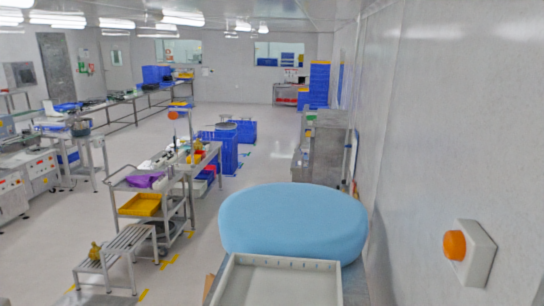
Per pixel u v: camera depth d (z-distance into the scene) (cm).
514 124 46.5
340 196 139.3
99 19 473.9
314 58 1109.3
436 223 72.5
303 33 1085.5
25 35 888.6
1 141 420.4
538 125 41.4
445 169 69.8
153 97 1213.6
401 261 97.2
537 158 41.2
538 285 39.3
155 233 331.3
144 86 908.9
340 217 122.9
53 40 987.6
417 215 85.9
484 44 57.0
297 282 99.8
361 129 209.5
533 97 42.8
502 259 46.9
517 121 45.9
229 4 199.5
